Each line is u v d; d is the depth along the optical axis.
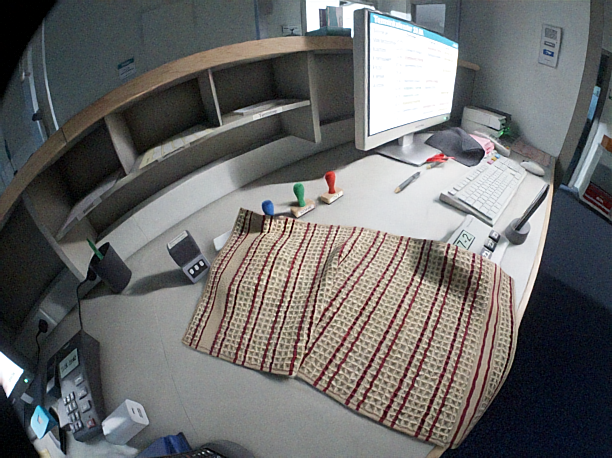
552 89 0.663
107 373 0.158
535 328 0.937
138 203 0.371
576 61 0.473
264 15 0.309
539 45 0.565
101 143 0.222
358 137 0.497
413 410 0.200
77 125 0.098
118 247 0.325
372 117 0.465
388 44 0.368
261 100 0.504
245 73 0.423
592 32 0.298
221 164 0.477
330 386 0.223
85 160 0.200
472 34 0.770
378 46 0.355
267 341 0.259
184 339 0.244
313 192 0.519
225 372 0.223
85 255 0.213
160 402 0.166
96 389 0.115
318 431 0.184
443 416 0.191
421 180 0.560
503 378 0.221
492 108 0.932
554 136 0.794
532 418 0.599
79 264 0.184
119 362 0.183
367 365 0.243
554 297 1.060
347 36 0.391
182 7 0.672
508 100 0.881
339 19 0.360
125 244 0.341
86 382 0.102
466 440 0.601
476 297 0.293
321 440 0.176
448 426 0.181
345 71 0.634
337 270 0.347
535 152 0.795
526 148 0.836
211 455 0.118
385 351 0.255
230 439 0.160
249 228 0.393
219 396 0.198
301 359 0.238
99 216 0.281
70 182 0.178
